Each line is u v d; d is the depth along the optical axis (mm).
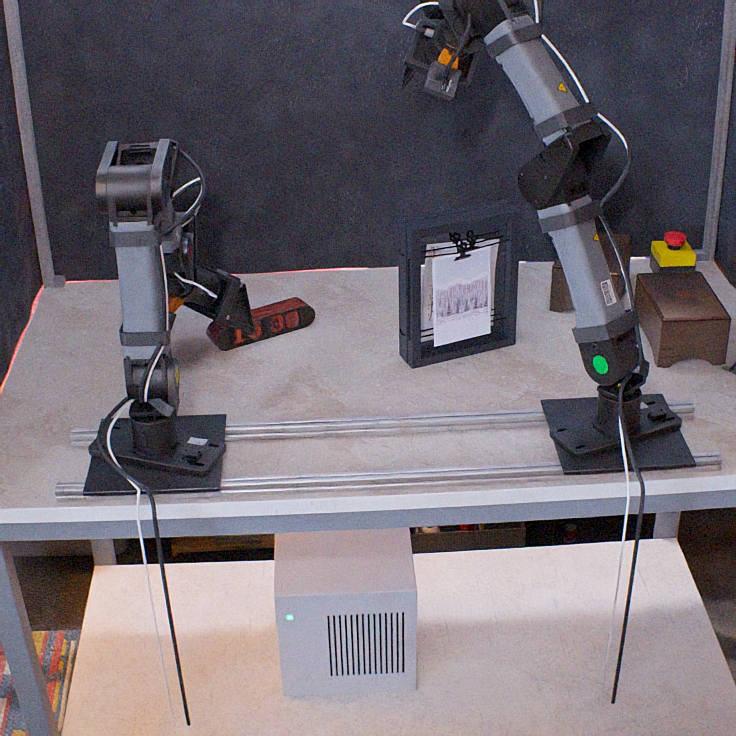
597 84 2073
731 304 2074
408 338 1883
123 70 2023
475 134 2112
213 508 1611
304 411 1802
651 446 1649
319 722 2091
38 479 1658
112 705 2129
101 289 2185
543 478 1626
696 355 1879
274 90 2054
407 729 2071
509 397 1823
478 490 1617
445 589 2404
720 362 1888
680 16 2017
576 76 1547
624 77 2071
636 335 1624
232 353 1963
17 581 1716
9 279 1969
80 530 1633
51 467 1684
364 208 2175
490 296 1938
